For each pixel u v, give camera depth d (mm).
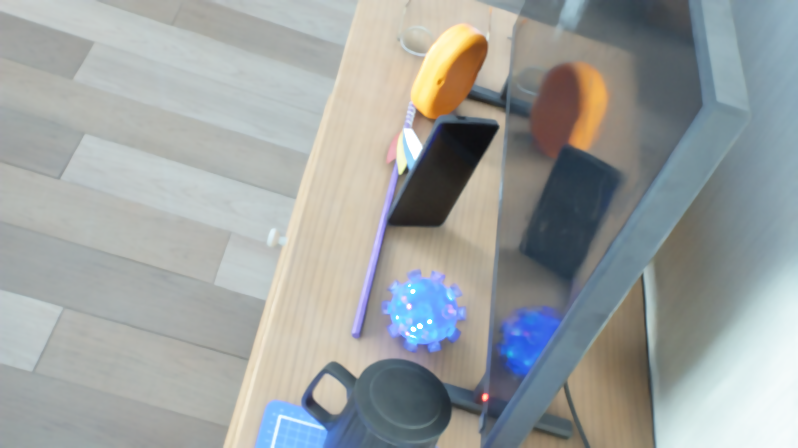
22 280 1661
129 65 2087
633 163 778
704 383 1041
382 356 1079
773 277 971
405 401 892
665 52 786
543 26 1262
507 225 1123
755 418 926
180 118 2023
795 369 887
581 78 1006
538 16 1312
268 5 2364
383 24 1498
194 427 1567
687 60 734
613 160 828
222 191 1921
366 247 1181
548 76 1151
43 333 1605
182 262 1778
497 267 1112
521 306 965
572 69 1053
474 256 1222
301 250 1149
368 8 1515
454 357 1106
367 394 890
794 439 857
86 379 1572
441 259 1203
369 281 1136
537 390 882
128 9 2207
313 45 2310
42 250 1712
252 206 1917
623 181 788
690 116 695
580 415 1102
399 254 1189
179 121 2017
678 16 782
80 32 2112
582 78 1003
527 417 908
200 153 1973
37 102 1942
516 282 1010
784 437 872
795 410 868
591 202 851
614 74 900
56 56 2042
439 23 1542
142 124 1982
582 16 1081
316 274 1131
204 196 1899
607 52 944
